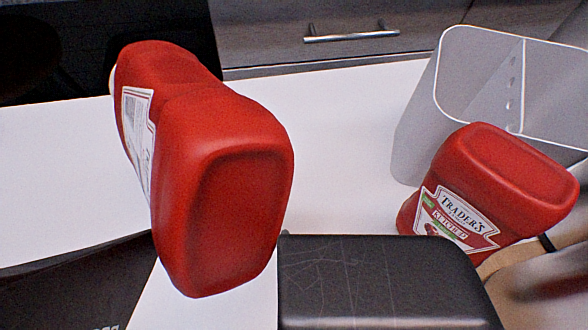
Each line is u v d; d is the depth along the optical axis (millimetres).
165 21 1123
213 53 1279
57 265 87
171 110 102
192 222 102
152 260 139
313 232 339
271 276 315
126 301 120
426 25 573
